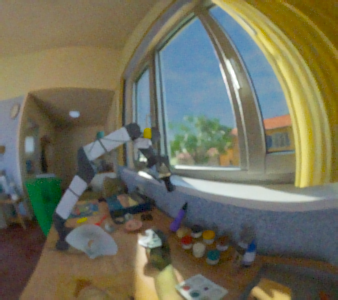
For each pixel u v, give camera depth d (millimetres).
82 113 2712
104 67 1855
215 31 359
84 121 3358
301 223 117
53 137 2807
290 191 183
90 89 1750
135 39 1222
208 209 406
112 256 266
